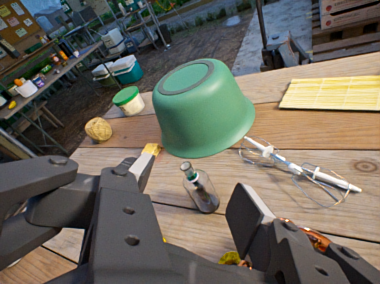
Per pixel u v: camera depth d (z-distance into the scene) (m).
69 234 0.494
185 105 0.439
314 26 2.044
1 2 4.022
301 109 0.478
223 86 0.445
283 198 0.355
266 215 0.083
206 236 0.362
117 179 0.068
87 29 4.809
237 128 0.488
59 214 0.065
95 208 0.051
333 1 1.764
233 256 0.301
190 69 0.516
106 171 0.071
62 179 0.062
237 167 0.437
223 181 0.426
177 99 0.444
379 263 0.255
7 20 4.088
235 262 0.302
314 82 0.509
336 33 2.062
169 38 4.136
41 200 0.062
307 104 0.466
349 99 0.433
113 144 0.701
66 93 4.606
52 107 4.270
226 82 0.451
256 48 2.512
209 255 0.338
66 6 4.708
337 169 0.353
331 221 0.305
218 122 0.461
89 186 0.068
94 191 0.066
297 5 2.921
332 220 0.305
